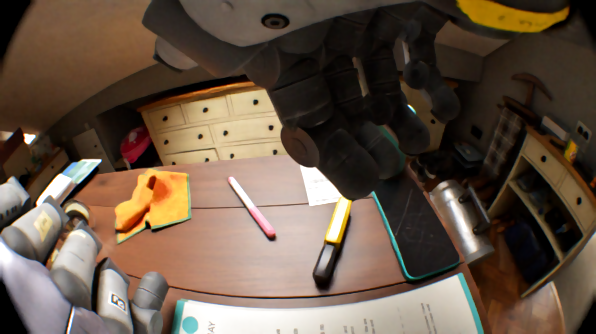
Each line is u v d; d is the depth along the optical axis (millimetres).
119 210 242
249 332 129
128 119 1803
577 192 236
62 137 1267
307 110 81
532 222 651
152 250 200
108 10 420
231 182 294
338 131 92
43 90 519
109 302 59
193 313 139
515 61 738
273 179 307
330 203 259
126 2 449
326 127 90
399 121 115
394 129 120
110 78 1018
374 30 94
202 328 127
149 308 98
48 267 110
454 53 1112
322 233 222
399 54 1171
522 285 541
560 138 416
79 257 55
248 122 1468
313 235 221
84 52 576
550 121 481
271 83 77
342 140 89
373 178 88
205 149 1701
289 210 254
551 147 421
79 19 317
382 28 90
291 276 181
